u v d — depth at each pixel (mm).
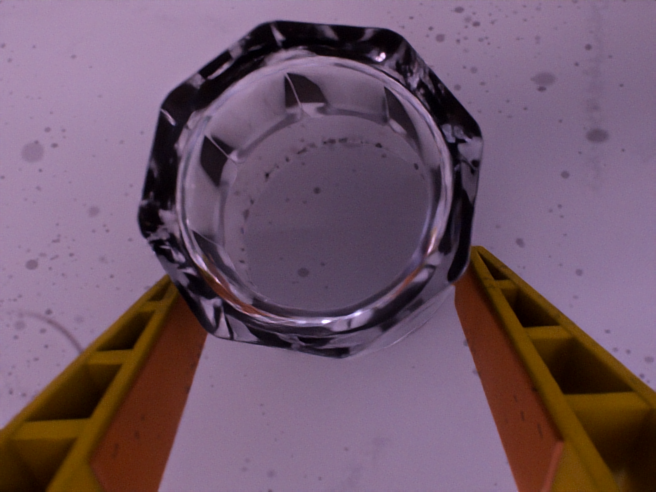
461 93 168
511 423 69
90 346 75
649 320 151
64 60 188
